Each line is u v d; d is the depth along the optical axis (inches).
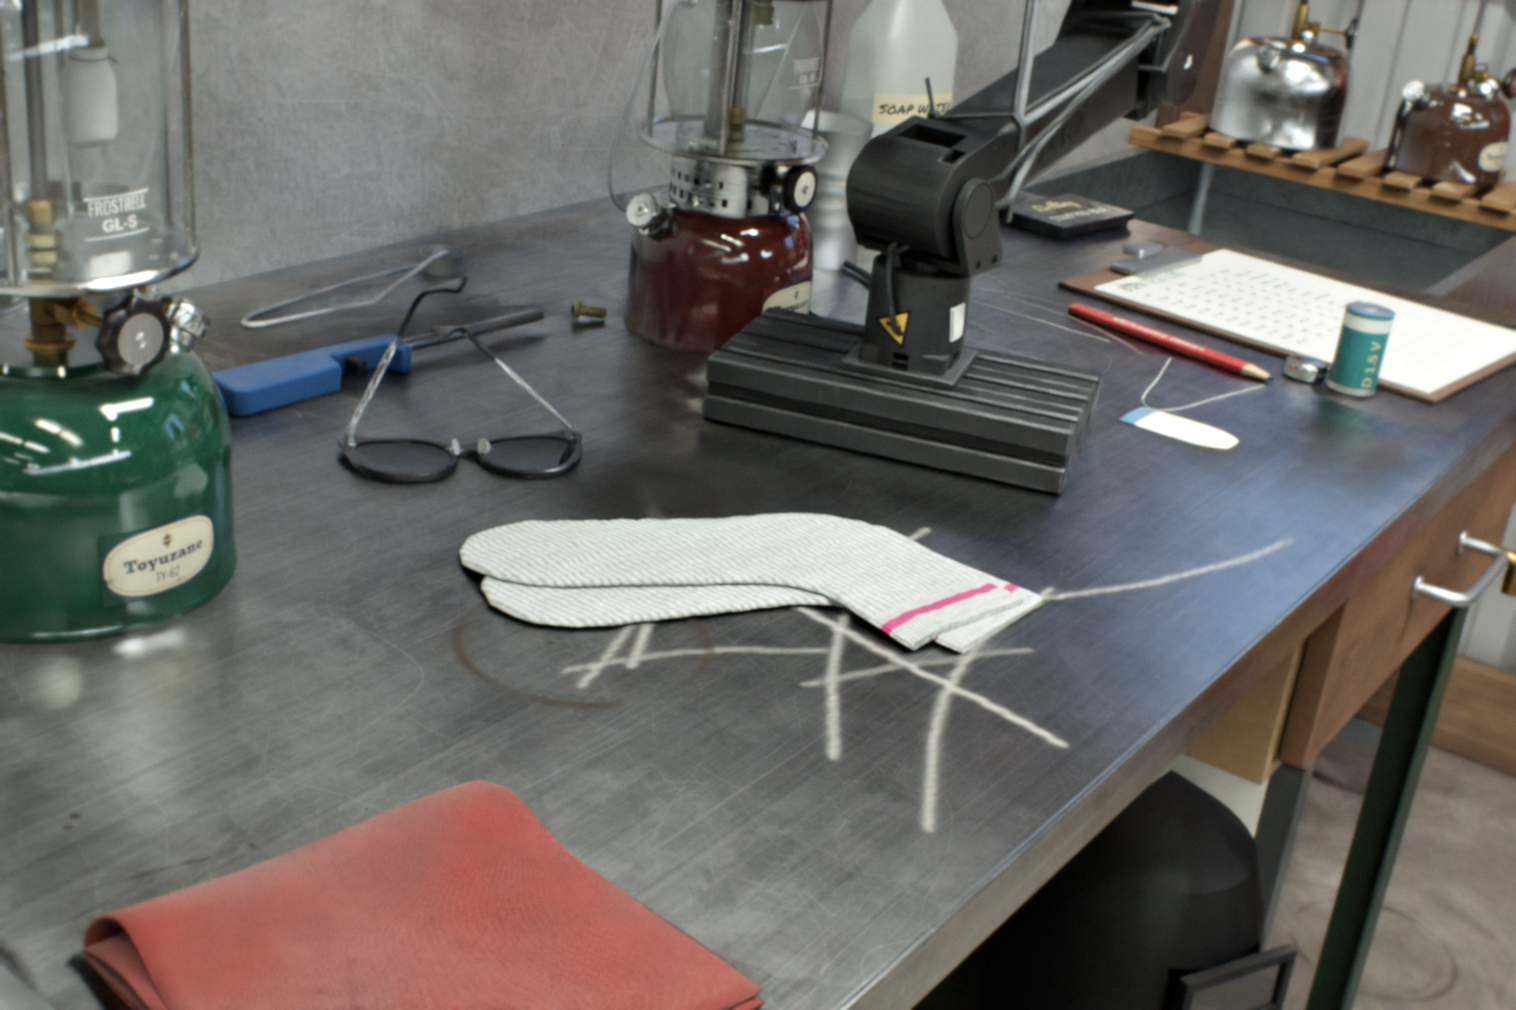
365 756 28.65
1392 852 65.06
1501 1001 83.86
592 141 60.61
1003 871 27.62
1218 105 85.11
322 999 22.95
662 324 47.98
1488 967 86.17
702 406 44.39
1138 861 57.59
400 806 26.61
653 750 29.66
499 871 25.54
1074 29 46.99
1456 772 102.88
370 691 30.48
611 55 60.01
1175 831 58.14
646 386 45.29
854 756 30.11
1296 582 38.29
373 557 35.09
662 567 35.15
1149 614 36.17
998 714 31.88
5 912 24.31
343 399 42.47
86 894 24.82
